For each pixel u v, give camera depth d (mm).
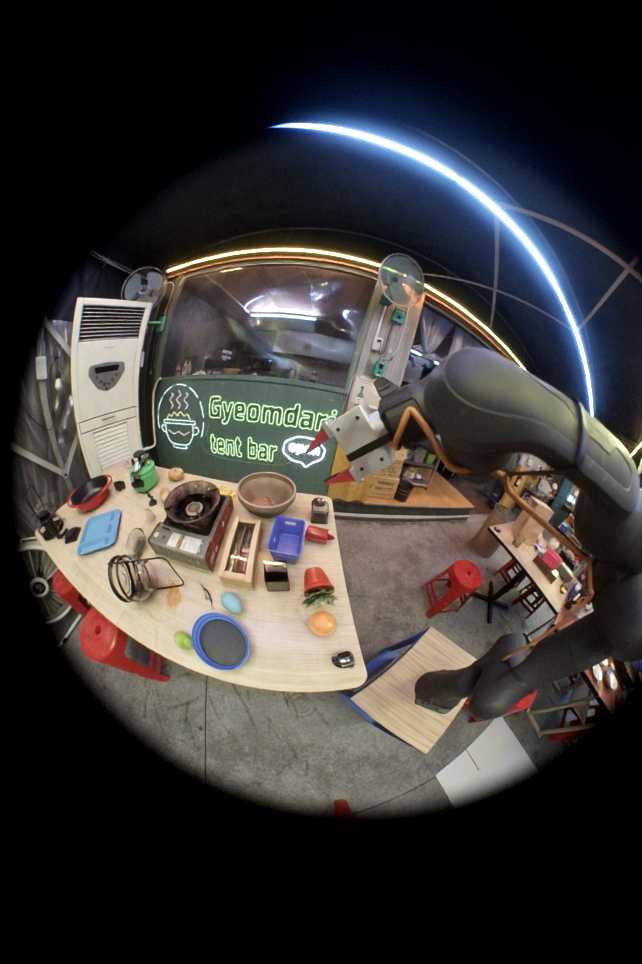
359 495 1924
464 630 883
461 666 301
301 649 288
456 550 1879
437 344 1430
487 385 87
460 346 1452
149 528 330
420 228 348
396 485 2052
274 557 526
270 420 1360
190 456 1259
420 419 203
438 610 990
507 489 163
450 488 2980
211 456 1337
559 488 3184
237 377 1101
